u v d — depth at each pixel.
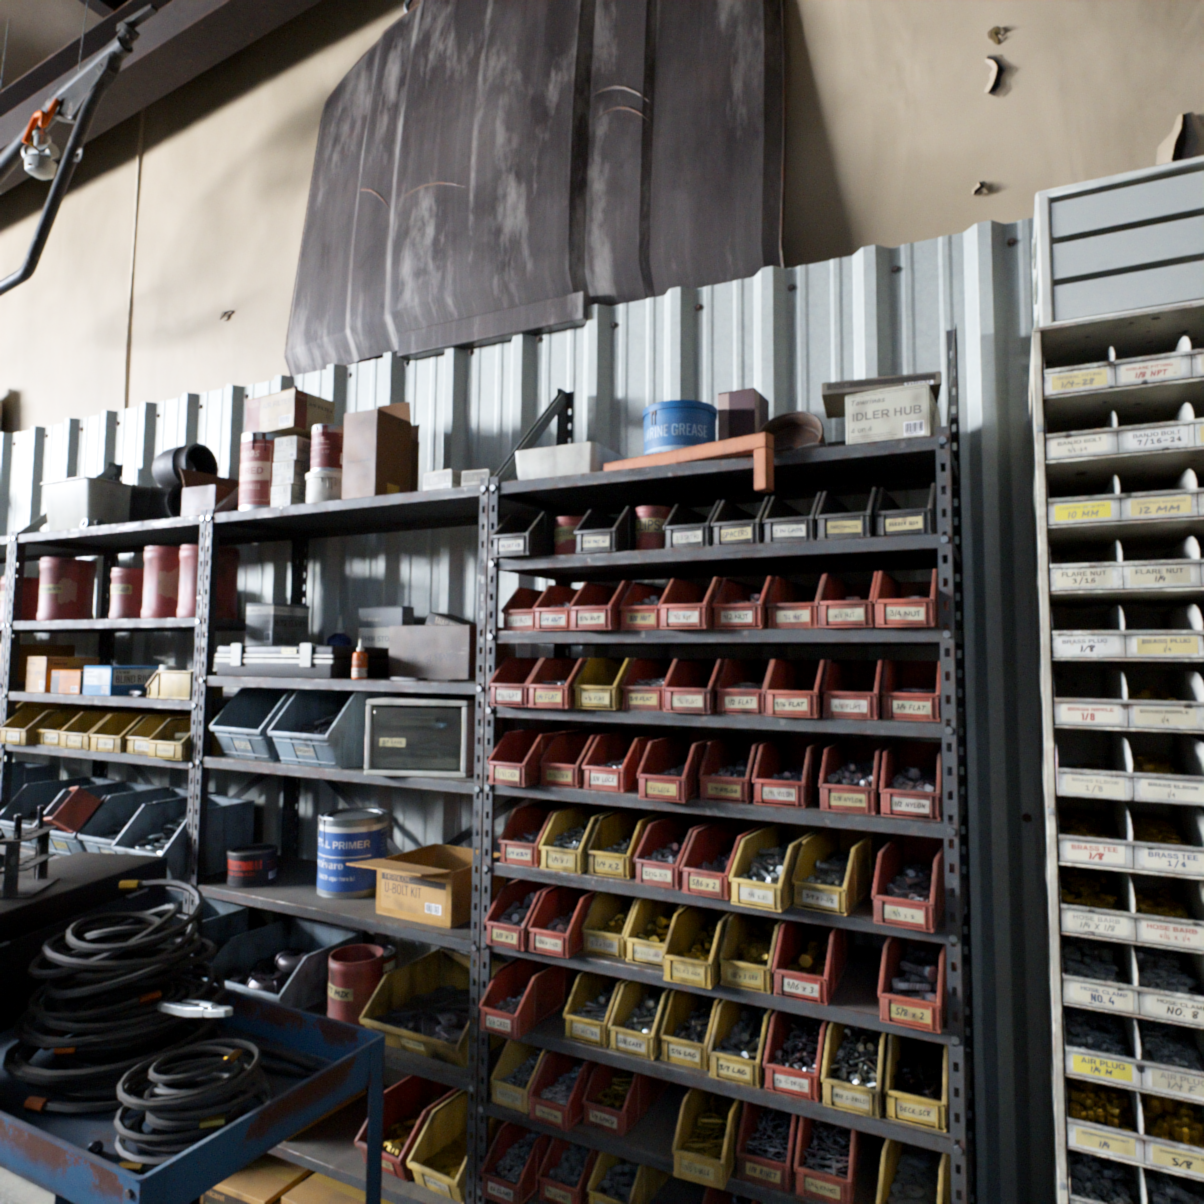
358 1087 1.389
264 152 2.928
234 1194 1.966
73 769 2.963
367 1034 1.459
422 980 1.981
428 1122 1.784
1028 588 1.601
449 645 1.898
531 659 1.805
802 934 1.572
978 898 1.603
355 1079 1.384
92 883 1.635
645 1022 1.558
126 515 2.578
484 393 2.237
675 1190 1.610
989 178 1.819
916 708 1.335
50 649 2.672
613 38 2.135
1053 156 1.764
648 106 2.066
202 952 2.133
